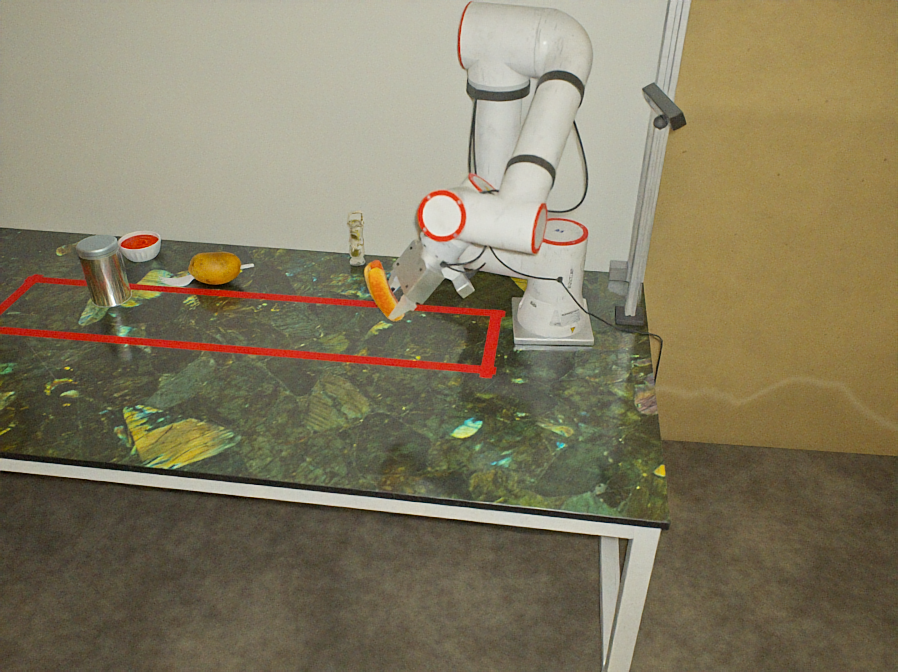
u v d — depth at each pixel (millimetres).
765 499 2299
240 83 1809
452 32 1680
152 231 2069
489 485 1361
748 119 1912
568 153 1792
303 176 1918
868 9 1753
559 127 1298
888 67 1816
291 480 1370
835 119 1892
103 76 1848
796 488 2335
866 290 2137
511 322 1767
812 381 2320
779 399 2368
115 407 1528
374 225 1966
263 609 1994
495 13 1408
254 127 1865
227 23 1737
